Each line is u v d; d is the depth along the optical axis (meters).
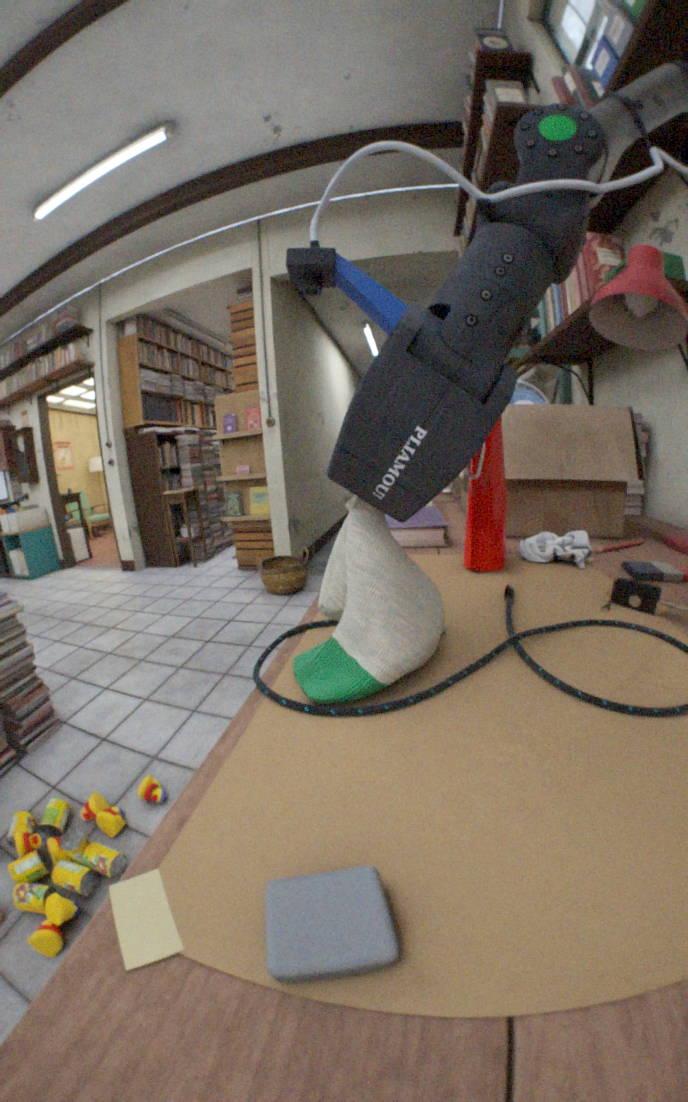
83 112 0.755
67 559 3.730
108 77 0.597
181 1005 0.052
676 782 0.106
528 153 0.131
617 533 0.528
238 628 2.069
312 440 3.549
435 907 0.087
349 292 0.222
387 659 0.201
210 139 1.252
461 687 0.211
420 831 0.119
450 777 0.144
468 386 0.183
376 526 0.224
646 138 0.093
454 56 0.687
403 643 0.206
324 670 0.221
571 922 0.068
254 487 2.957
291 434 2.923
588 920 0.067
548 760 0.143
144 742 1.131
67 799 0.827
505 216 0.162
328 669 0.220
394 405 0.184
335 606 0.227
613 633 0.244
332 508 4.446
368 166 1.639
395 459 0.194
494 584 0.377
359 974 0.066
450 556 0.496
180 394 3.564
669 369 0.556
